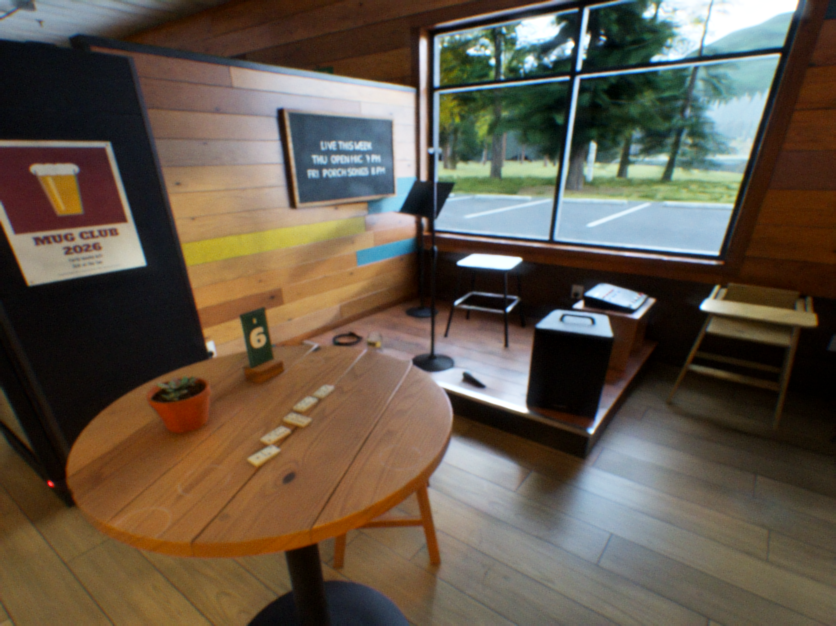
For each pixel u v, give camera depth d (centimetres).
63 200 153.7
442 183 312.3
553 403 218.1
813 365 256.6
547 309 340.2
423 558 160.8
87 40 178.3
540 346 208.2
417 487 70.2
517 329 323.6
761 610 140.8
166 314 192.4
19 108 139.2
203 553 58.5
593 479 198.4
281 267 282.4
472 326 330.6
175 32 467.0
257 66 234.5
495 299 363.7
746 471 201.9
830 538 166.4
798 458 209.9
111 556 163.6
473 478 200.2
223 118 229.0
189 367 106.6
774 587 148.1
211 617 141.3
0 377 153.9
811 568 154.6
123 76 157.4
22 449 193.0
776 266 249.4
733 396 263.8
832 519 175.0
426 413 86.0
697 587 148.5
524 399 231.0
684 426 235.7
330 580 151.8
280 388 96.2
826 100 214.2
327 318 326.5
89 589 151.1
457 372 260.9
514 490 192.7
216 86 222.0
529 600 145.1
